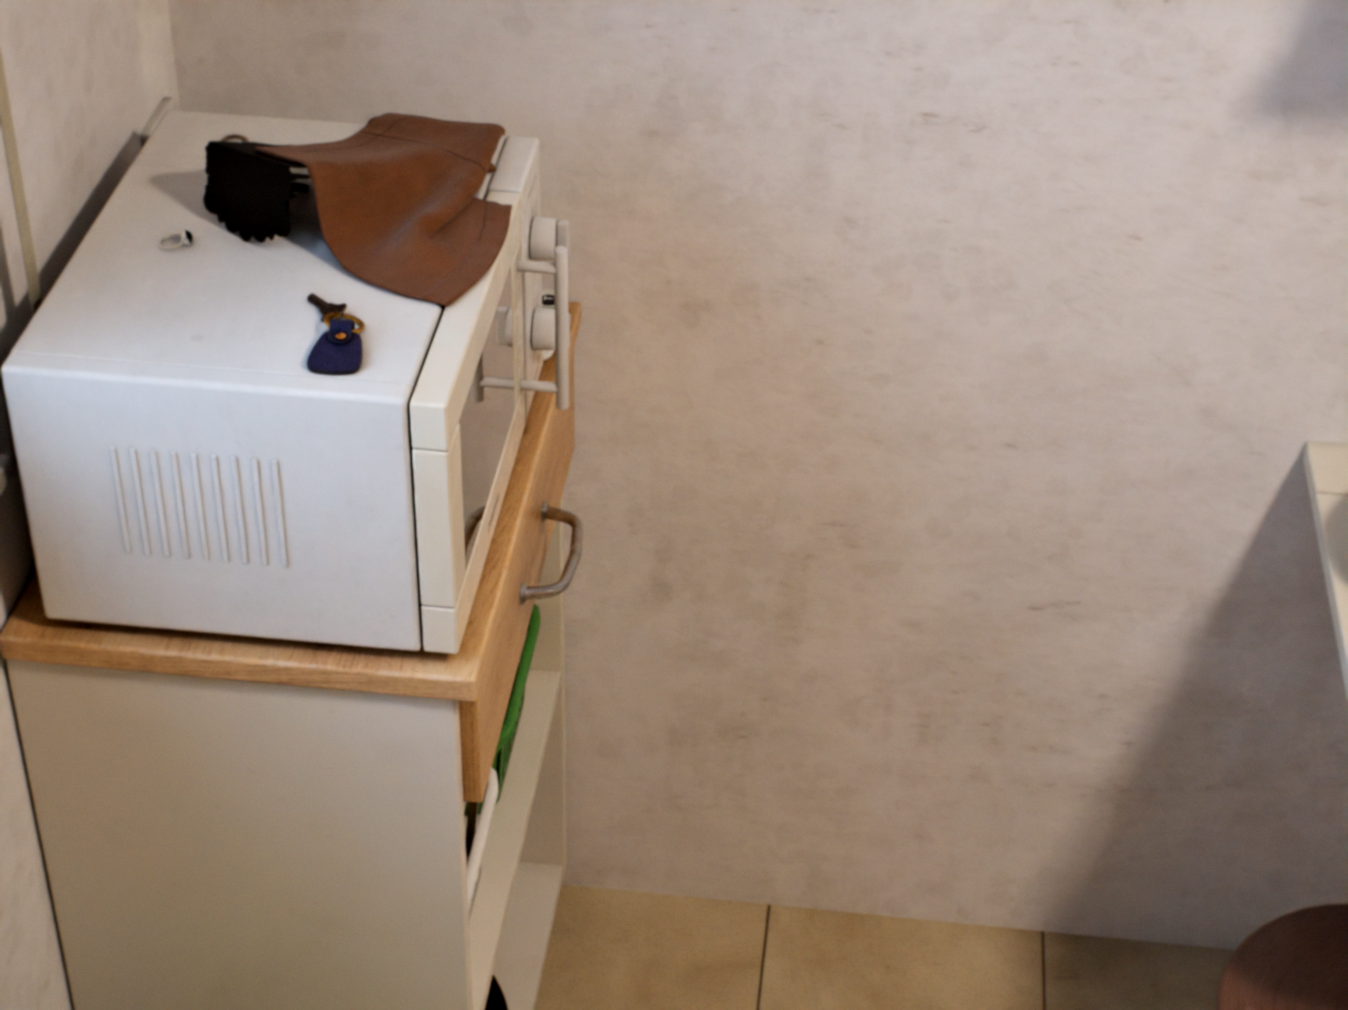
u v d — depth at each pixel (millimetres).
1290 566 2462
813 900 2838
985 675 2598
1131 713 2606
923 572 2522
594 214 2306
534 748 2505
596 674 2663
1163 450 2394
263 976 2123
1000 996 2739
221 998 2148
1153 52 2138
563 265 2002
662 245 2318
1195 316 2296
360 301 1843
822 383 2393
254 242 1915
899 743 2672
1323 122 2159
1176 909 2777
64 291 1846
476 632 1919
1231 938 2795
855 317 2342
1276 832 2686
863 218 2274
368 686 1886
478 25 2200
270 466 1781
